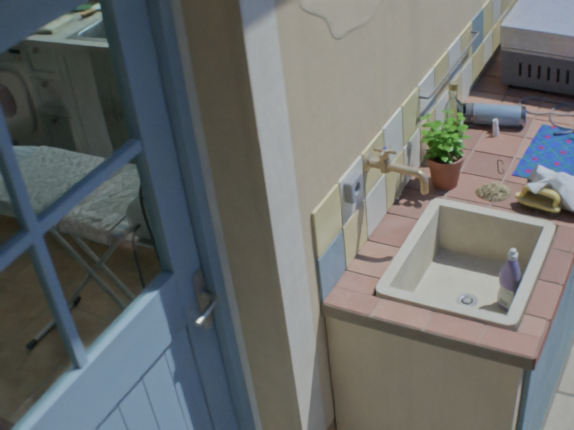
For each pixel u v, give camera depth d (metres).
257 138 1.739
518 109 2.853
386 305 2.180
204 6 1.602
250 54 1.631
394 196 2.569
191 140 1.815
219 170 1.853
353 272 2.319
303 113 1.901
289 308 2.050
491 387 2.096
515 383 2.044
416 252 2.401
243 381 2.289
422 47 2.571
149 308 1.858
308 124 1.937
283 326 2.066
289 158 1.882
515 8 3.158
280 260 1.948
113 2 1.527
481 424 2.201
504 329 2.048
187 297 1.998
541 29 2.956
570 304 2.680
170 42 1.667
